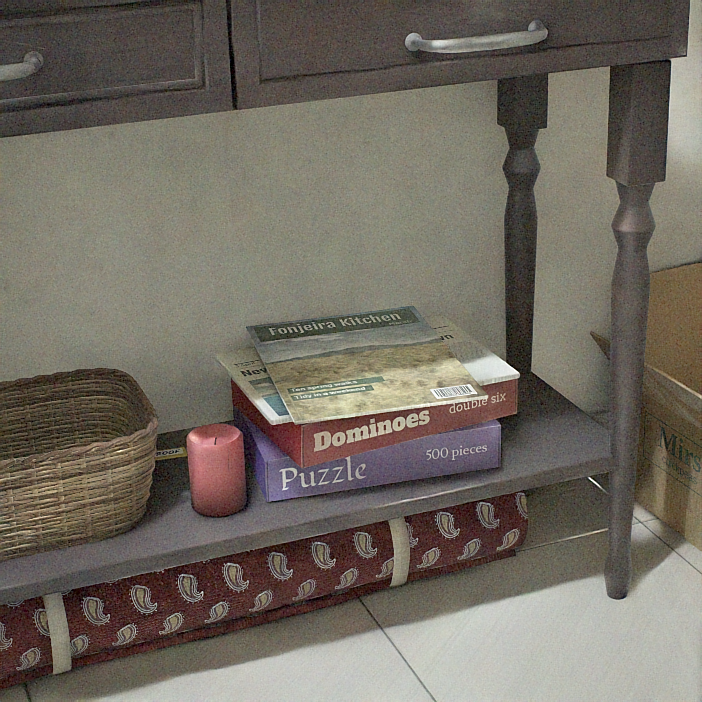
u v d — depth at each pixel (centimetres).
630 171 151.9
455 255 186.8
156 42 127.9
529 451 168.3
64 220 166.6
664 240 197.7
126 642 162.8
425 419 160.1
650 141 151.5
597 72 185.0
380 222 181.3
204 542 151.4
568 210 190.6
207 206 172.3
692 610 171.1
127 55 127.4
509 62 141.0
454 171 182.5
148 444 150.4
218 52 130.3
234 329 179.1
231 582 164.4
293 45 132.5
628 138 150.7
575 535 188.0
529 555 183.8
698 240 199.8
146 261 171.9
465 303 189.8
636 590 175.5
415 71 137.8
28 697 159.8
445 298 188.5
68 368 173.1
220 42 130.0
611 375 163.4
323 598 173.6
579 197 190.5
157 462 168.8
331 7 132.6
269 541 153.9
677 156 193.8
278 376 161.2
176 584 162.3
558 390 200.1
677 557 182.2
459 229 185.7
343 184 177.6
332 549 168.9
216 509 155.7
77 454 146.0
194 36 128.8
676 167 194.3
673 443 184.2
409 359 164.4
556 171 187.8
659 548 184.3
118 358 174.9
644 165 152.3
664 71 149.2
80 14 124.6
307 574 168.0
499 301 191.6
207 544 151.3
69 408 165.3
